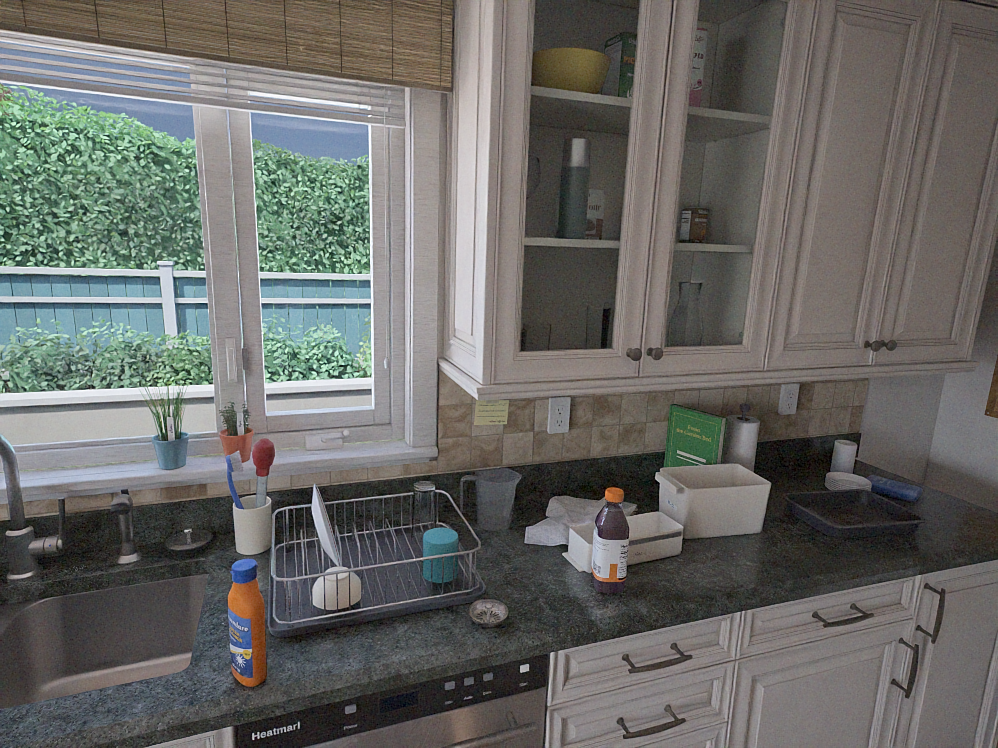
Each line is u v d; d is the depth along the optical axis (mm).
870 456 2383
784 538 1644
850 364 1751
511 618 1246
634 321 1475
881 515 1808
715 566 1483
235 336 1545
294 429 1659
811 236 1606
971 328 1894
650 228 1429
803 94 1499
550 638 1203
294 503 1606
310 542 1497
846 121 1562
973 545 1654
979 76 1683
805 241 1610
